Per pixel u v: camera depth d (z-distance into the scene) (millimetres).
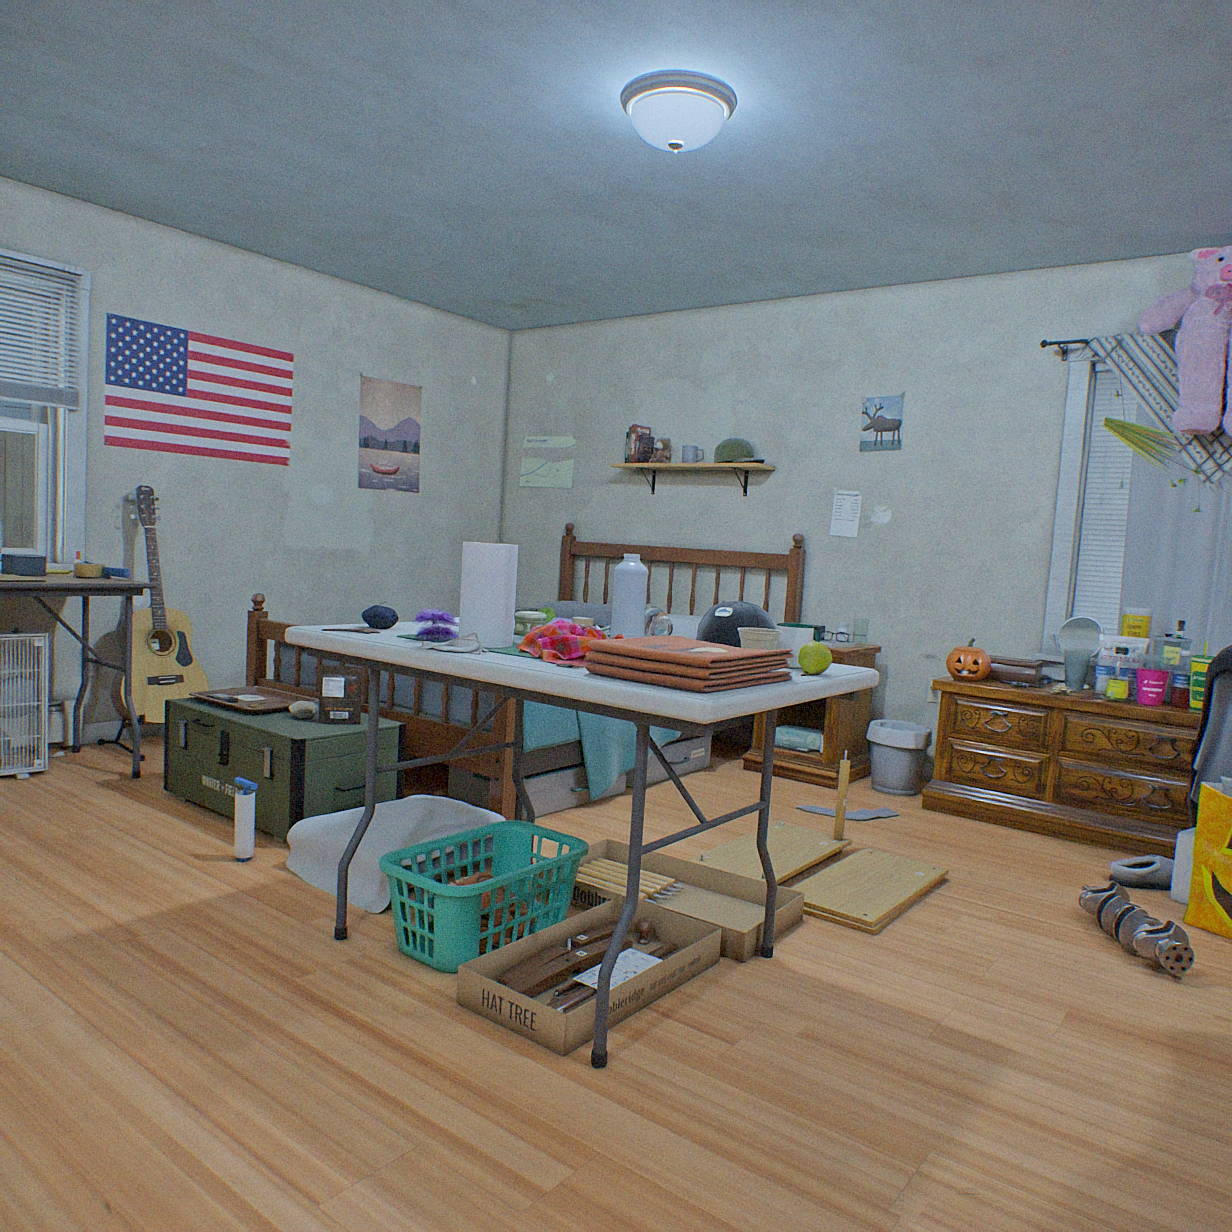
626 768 3654
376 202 3609
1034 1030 2010
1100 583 3840
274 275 4472
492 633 2089
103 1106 1552
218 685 4465
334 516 4886
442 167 3224
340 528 4923
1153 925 2425
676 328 5022
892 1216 1409
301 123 2926
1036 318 3924
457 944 2098
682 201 3409
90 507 3918
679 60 2411
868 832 3412
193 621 4333
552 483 5590
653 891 2616
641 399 5177
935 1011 2073
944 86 2449
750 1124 1622
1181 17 2062
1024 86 2418
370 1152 1485
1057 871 3090
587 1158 1505
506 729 3020
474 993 1948
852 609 4470
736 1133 1594
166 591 4216
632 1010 1978
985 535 4084
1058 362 3878
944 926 2566
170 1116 1540
